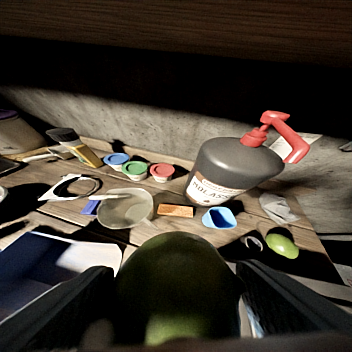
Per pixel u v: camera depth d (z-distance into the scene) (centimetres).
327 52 10.8
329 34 7.6
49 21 12.0
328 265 27.0
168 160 46.6
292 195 43.5
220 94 23.1
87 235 26.9
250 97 22.1
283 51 12.1
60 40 21.5
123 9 7.8
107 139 49.0
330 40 8.4
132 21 9.5
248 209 37.1
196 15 7.4
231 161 15.2
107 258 23.8
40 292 18.8
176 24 9.0
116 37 14.8
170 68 21.7
